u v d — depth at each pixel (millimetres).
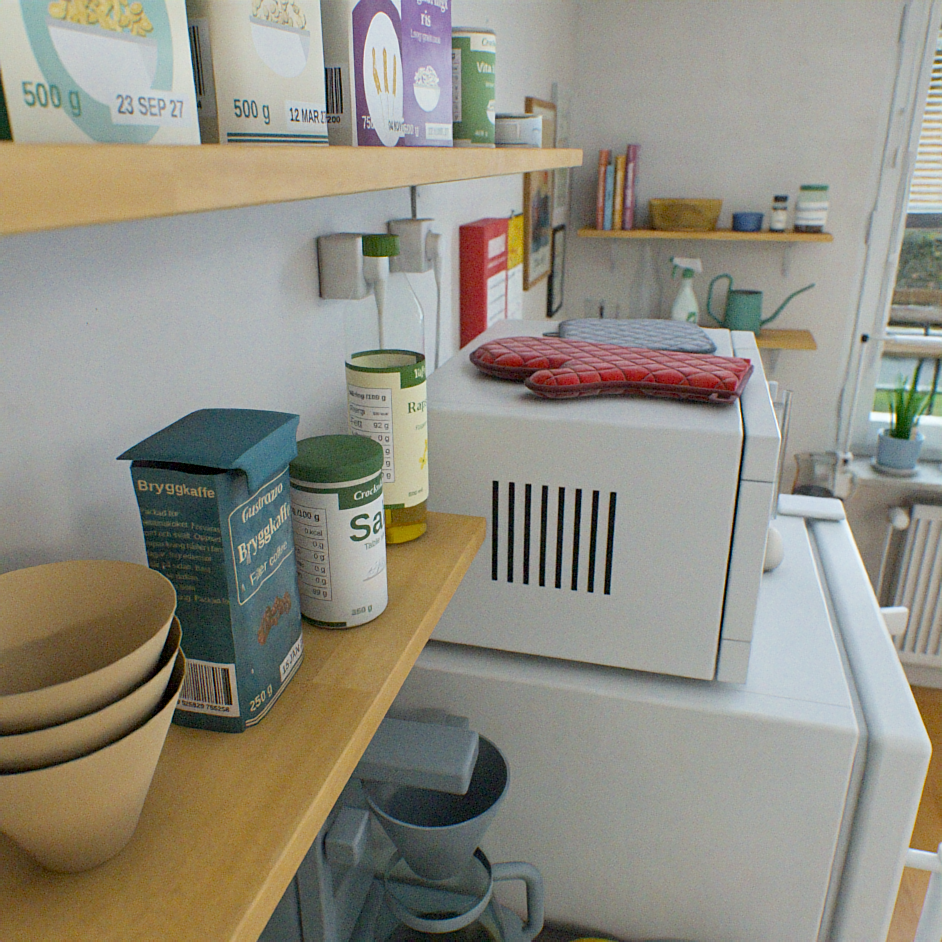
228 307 729
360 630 588
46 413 532
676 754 818
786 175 2417
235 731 484
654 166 2502
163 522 448
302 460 555
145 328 621
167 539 451
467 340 1470
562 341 930
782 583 1017
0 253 485
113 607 419
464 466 798
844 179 2381
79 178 229
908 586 2634
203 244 684
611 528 779
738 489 748
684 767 820
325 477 545
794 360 2588
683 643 801
